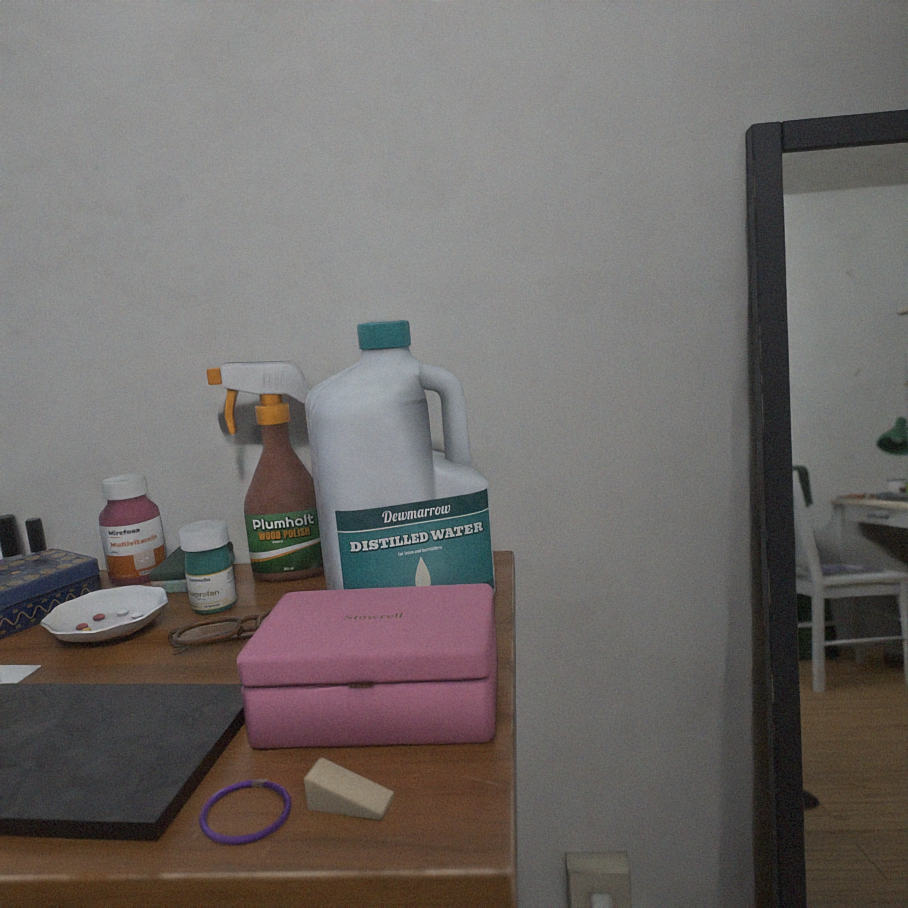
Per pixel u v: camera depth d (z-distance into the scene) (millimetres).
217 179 792
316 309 812
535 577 856
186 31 765
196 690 552
